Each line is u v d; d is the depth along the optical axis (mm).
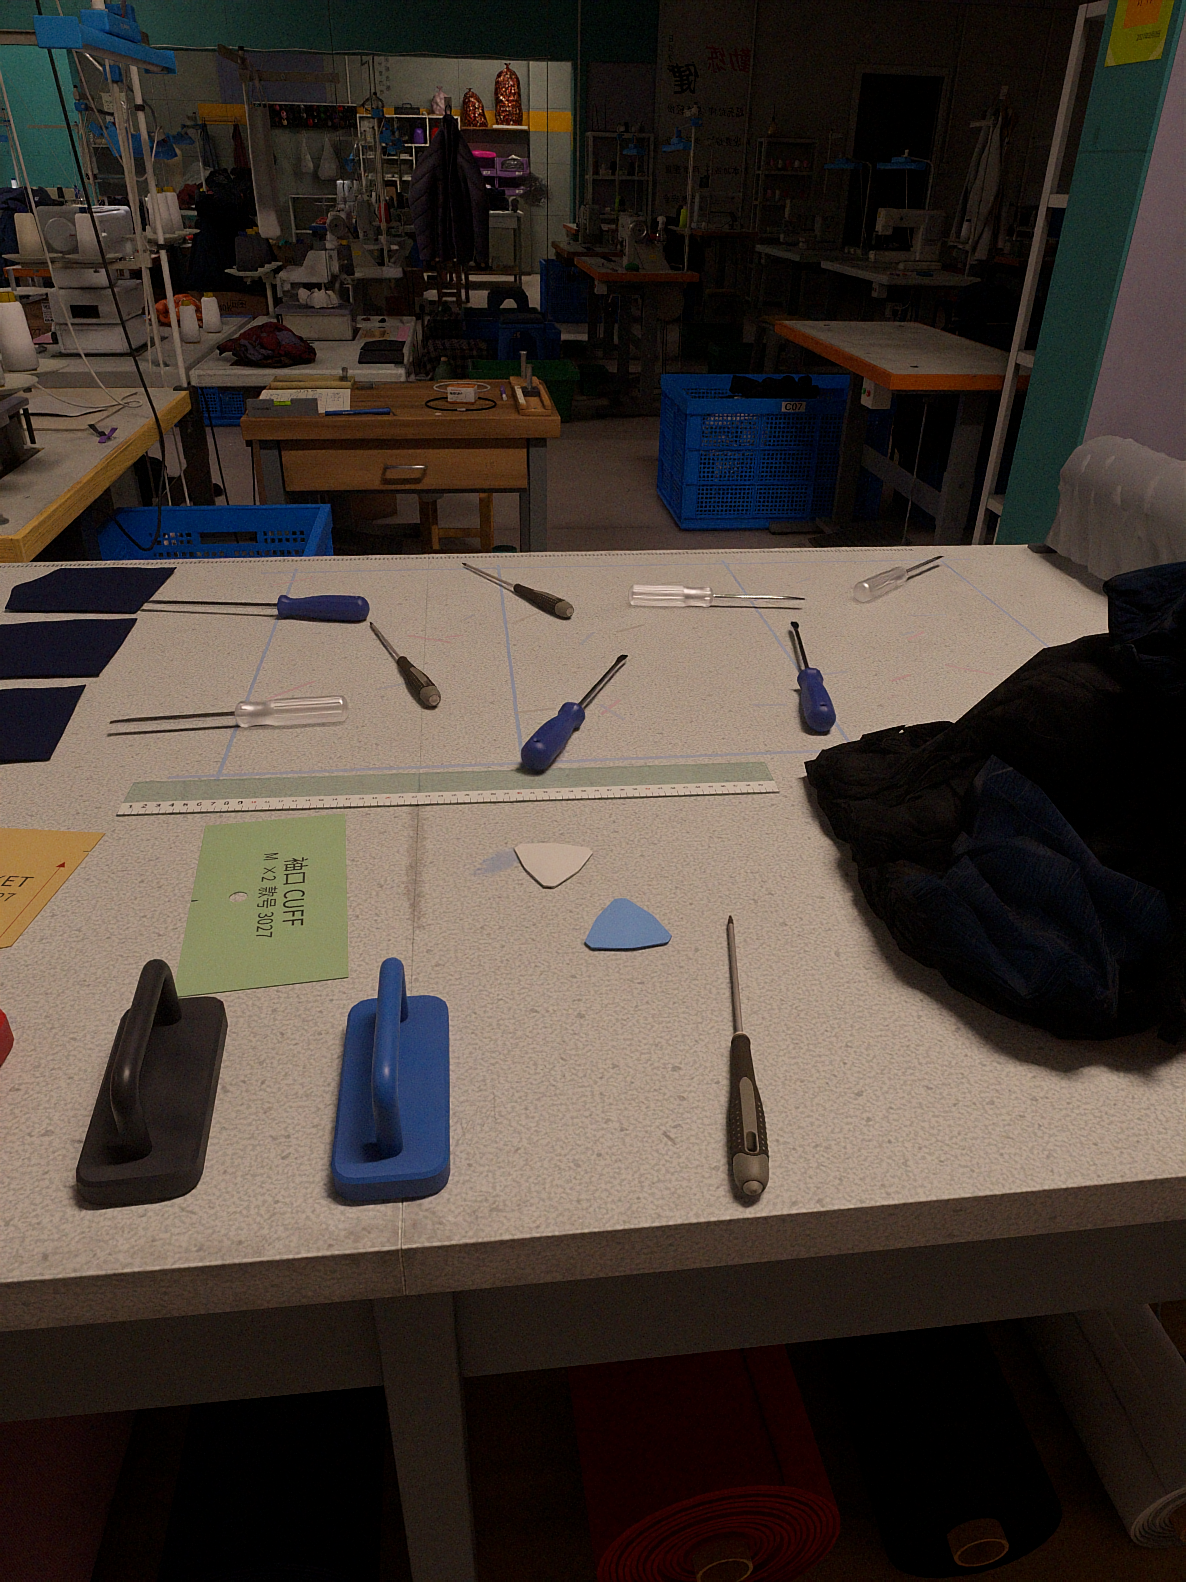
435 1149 503
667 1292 564
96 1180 483
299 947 655
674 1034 597
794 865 745
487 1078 565
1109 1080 572
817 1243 510
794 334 3690
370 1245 476
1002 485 4221
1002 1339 1102
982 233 6930
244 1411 858
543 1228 485
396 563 1293
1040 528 2455
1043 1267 595
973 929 594
